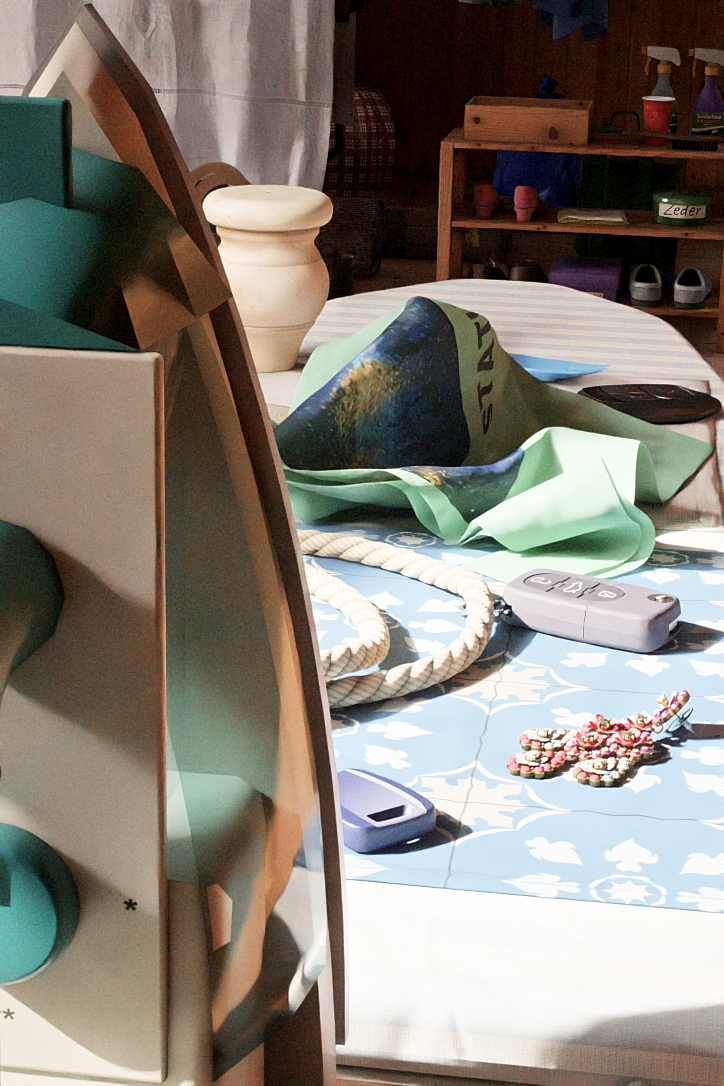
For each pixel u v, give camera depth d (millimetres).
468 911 617
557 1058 570
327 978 501
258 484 477
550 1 4965
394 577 894
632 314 1414
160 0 5086
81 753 423
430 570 876
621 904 623
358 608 830
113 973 436
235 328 467
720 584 894
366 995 577
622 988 577
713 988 578
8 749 425
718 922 613
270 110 5153
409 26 7749
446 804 683
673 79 7661
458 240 5540
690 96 7671
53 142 420
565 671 796
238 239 1200
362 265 6009
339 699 752
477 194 5263
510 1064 573
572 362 1233
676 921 614
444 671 776
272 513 478
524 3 7662
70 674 418
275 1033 499
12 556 395
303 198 1198
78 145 444
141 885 429
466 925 609
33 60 5143
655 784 701
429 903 621
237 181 4484
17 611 385
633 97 7702
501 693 774
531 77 7736
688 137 5150
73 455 404
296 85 5138
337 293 5327
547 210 5416
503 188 6814
